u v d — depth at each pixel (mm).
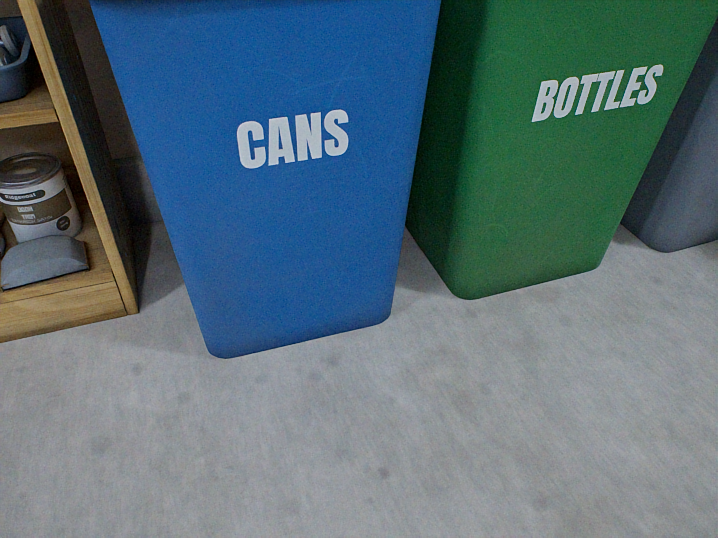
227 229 752
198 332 969
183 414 845
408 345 951
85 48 992
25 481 762
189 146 658
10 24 878
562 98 790
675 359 933
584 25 724
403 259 1121
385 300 948
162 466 781
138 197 1162
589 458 796
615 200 978
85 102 902
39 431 821
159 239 1163
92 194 841
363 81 672
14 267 885
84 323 977
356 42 638
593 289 1060
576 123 830
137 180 1139
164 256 1122
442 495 753
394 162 764
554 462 790
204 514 730
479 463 788
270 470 778
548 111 797
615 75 795
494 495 753
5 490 753
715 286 1069
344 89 672
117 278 944
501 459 793
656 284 1072
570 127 832
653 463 791
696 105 962
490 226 915
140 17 554
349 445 808
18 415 841
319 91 663
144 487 757
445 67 838
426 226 1077
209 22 577
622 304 1030
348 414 847
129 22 554
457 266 989
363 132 719
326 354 935
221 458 791
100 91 1043
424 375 904
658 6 743
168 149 653
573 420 843
